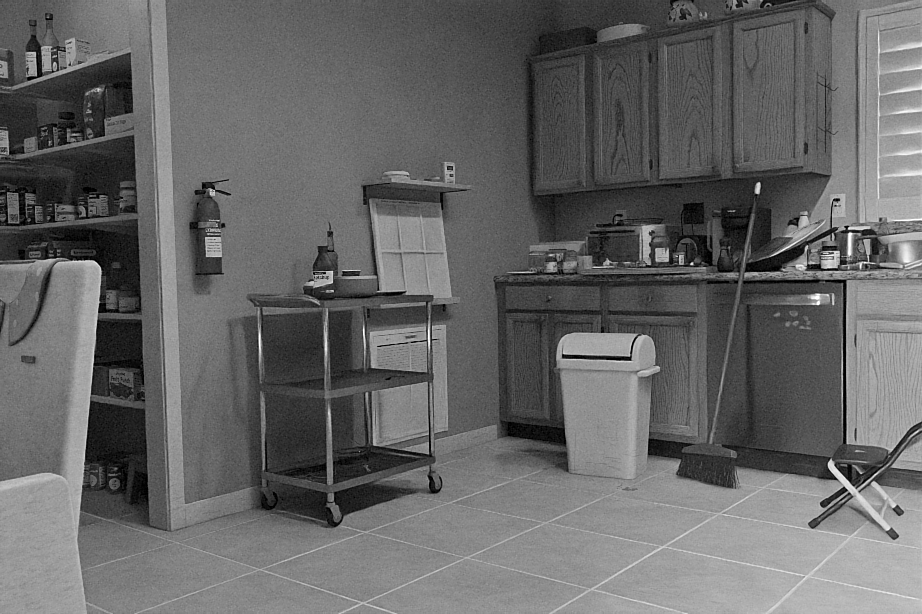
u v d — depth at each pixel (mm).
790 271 3766
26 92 4465
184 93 3238
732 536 3008
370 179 4004
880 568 2670
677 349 4103
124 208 3491
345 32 3870
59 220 3832
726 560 2767
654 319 4161
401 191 4169
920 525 3093
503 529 3140
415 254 4187
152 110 3137
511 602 2455
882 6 4008
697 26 4282
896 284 3481
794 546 2890
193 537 3132
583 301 4407
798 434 3753
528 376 4660
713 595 2478
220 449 3384
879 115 4144
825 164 4134
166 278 3173
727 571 2668
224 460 3399
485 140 4681
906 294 3459
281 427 3618
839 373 3633
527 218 5002
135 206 3498
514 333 4704
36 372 1013
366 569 2751
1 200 4061
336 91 3832
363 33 3957
